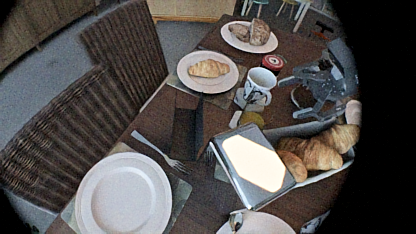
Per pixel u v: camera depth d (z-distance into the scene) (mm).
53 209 398
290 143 380
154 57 901
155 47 885
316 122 388
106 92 466
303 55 713
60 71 1786
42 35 1930
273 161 249
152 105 551
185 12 2184
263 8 2713
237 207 247
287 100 558
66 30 2334
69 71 1780
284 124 502
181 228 350
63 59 1913
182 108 536
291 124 501
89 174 398
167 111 536
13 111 1466
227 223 338
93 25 582
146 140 470
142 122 513
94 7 2421
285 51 727
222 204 315
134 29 743
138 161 420
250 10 2639
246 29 739
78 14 2246
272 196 220
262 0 2229
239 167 246
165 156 440
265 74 498
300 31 2241
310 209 355
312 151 329
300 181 282
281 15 2579
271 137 400
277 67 523
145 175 404
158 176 398
